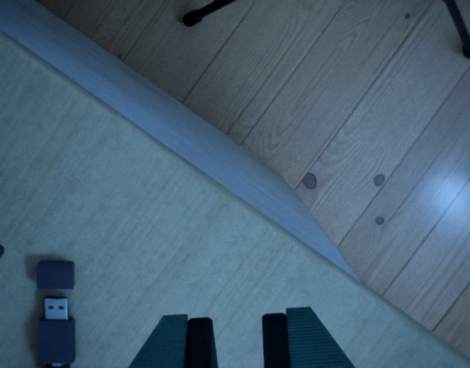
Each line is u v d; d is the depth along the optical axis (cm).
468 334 137.5
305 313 6.3
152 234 42.2
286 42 127.6
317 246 67.1
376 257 134.3
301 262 42.8
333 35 127.7
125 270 42.4
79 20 125.6
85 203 41.7
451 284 135.8
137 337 43.1
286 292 43.0
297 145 130.5
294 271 42.8
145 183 41.7
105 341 43.1
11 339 42.8
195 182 41.8
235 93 128.7
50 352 41.9
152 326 43.0
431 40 128.5
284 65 128.2
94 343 43.1
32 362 43.1
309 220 83.8
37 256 42.1
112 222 42.0
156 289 42.7
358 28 127.7
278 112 129.5
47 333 41.7
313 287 43.0
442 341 45.9
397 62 128.9
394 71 129.1
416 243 134.2
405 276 135.2
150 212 42.0
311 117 129.8
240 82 128.4
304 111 129.6
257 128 129.8
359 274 134.7
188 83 128.1
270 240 42.5
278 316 6.4
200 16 120.5
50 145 41.1
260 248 42.5
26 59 40.3
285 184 108.5
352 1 126.9
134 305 42.8
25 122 40.9
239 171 82.0
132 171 41.6
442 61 129.1
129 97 76.8
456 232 134.2
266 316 6.4
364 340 43.7
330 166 131.3
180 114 99.0
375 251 134.2
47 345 41.8
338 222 133.0
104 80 75.9
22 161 41.2
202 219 42.1
